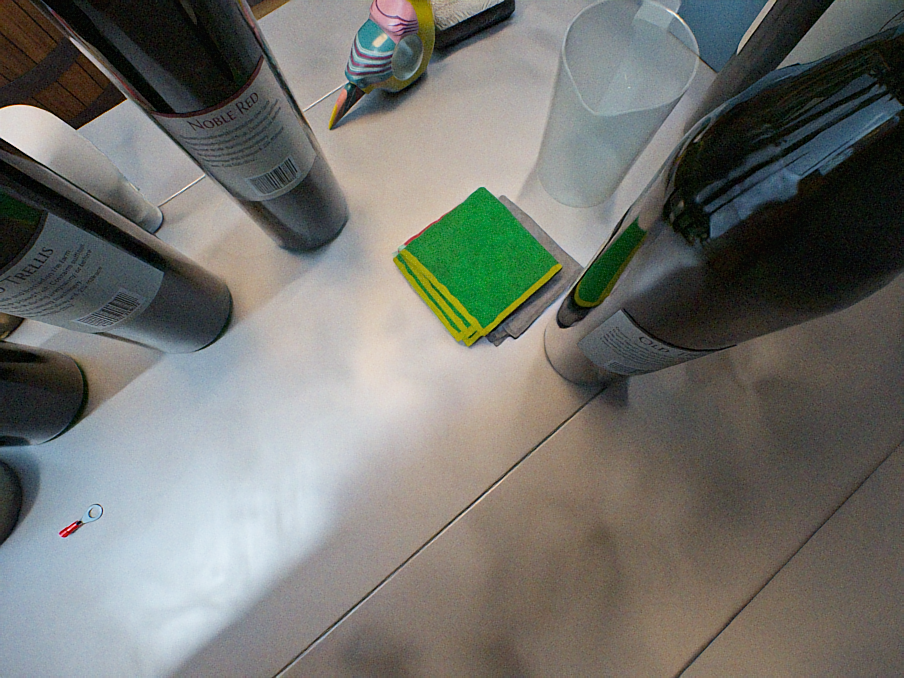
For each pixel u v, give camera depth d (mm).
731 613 272
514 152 345
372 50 310
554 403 300
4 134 227
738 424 298
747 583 276
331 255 324
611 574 276
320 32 370
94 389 301
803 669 213
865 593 223
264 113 203
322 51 366
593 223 331
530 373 305
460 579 275
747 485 289
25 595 272
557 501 286
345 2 377
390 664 264
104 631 267
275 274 321
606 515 284
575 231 330
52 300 193
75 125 1194
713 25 340
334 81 359
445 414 298
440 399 301
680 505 286
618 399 301
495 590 274
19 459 290
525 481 289
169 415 297
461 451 293
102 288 207
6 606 270
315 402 300
